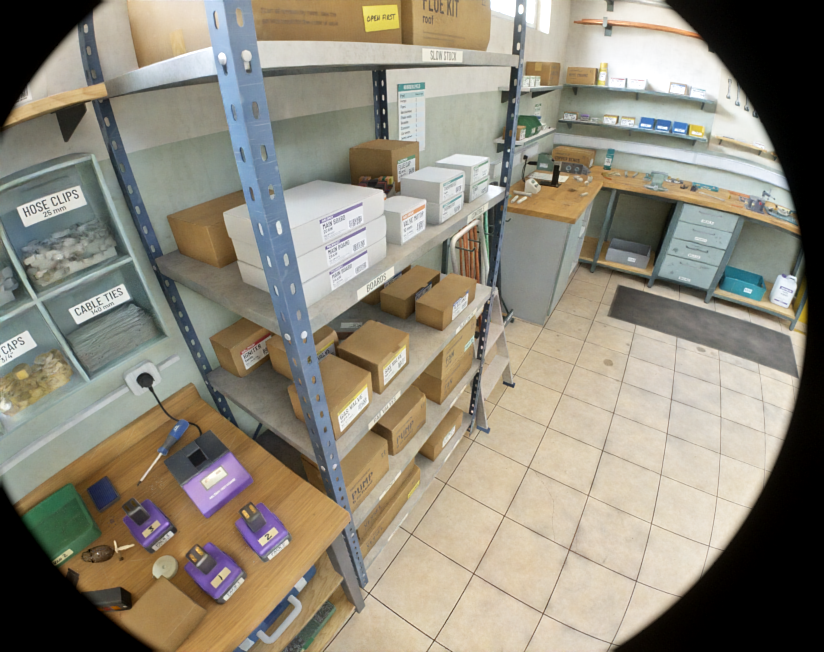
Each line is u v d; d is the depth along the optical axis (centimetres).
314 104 110.0
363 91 124.6
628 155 313.3
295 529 74.9
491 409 207.3
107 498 78.7
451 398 145.9
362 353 94.6
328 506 79.2
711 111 254.3
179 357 100.8
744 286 260.6
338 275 67.1
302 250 58.0
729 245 251.8
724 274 271.1
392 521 143.0
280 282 52.0
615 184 281.9
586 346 247.9
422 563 141.1
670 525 142.2
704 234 260.1
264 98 40.4
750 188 262.1
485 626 119.5
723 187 276.7
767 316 262.0
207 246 75.7
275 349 99.4
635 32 258.6
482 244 178.4
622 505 153.7
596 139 319.9
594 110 311.5
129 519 71.5
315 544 72.1
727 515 138.9
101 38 60.3
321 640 109.0
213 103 85.3
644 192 271.5
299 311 62.3
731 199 252.0
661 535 139.2
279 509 78.7
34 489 73.9
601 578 128.8
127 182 73.9
